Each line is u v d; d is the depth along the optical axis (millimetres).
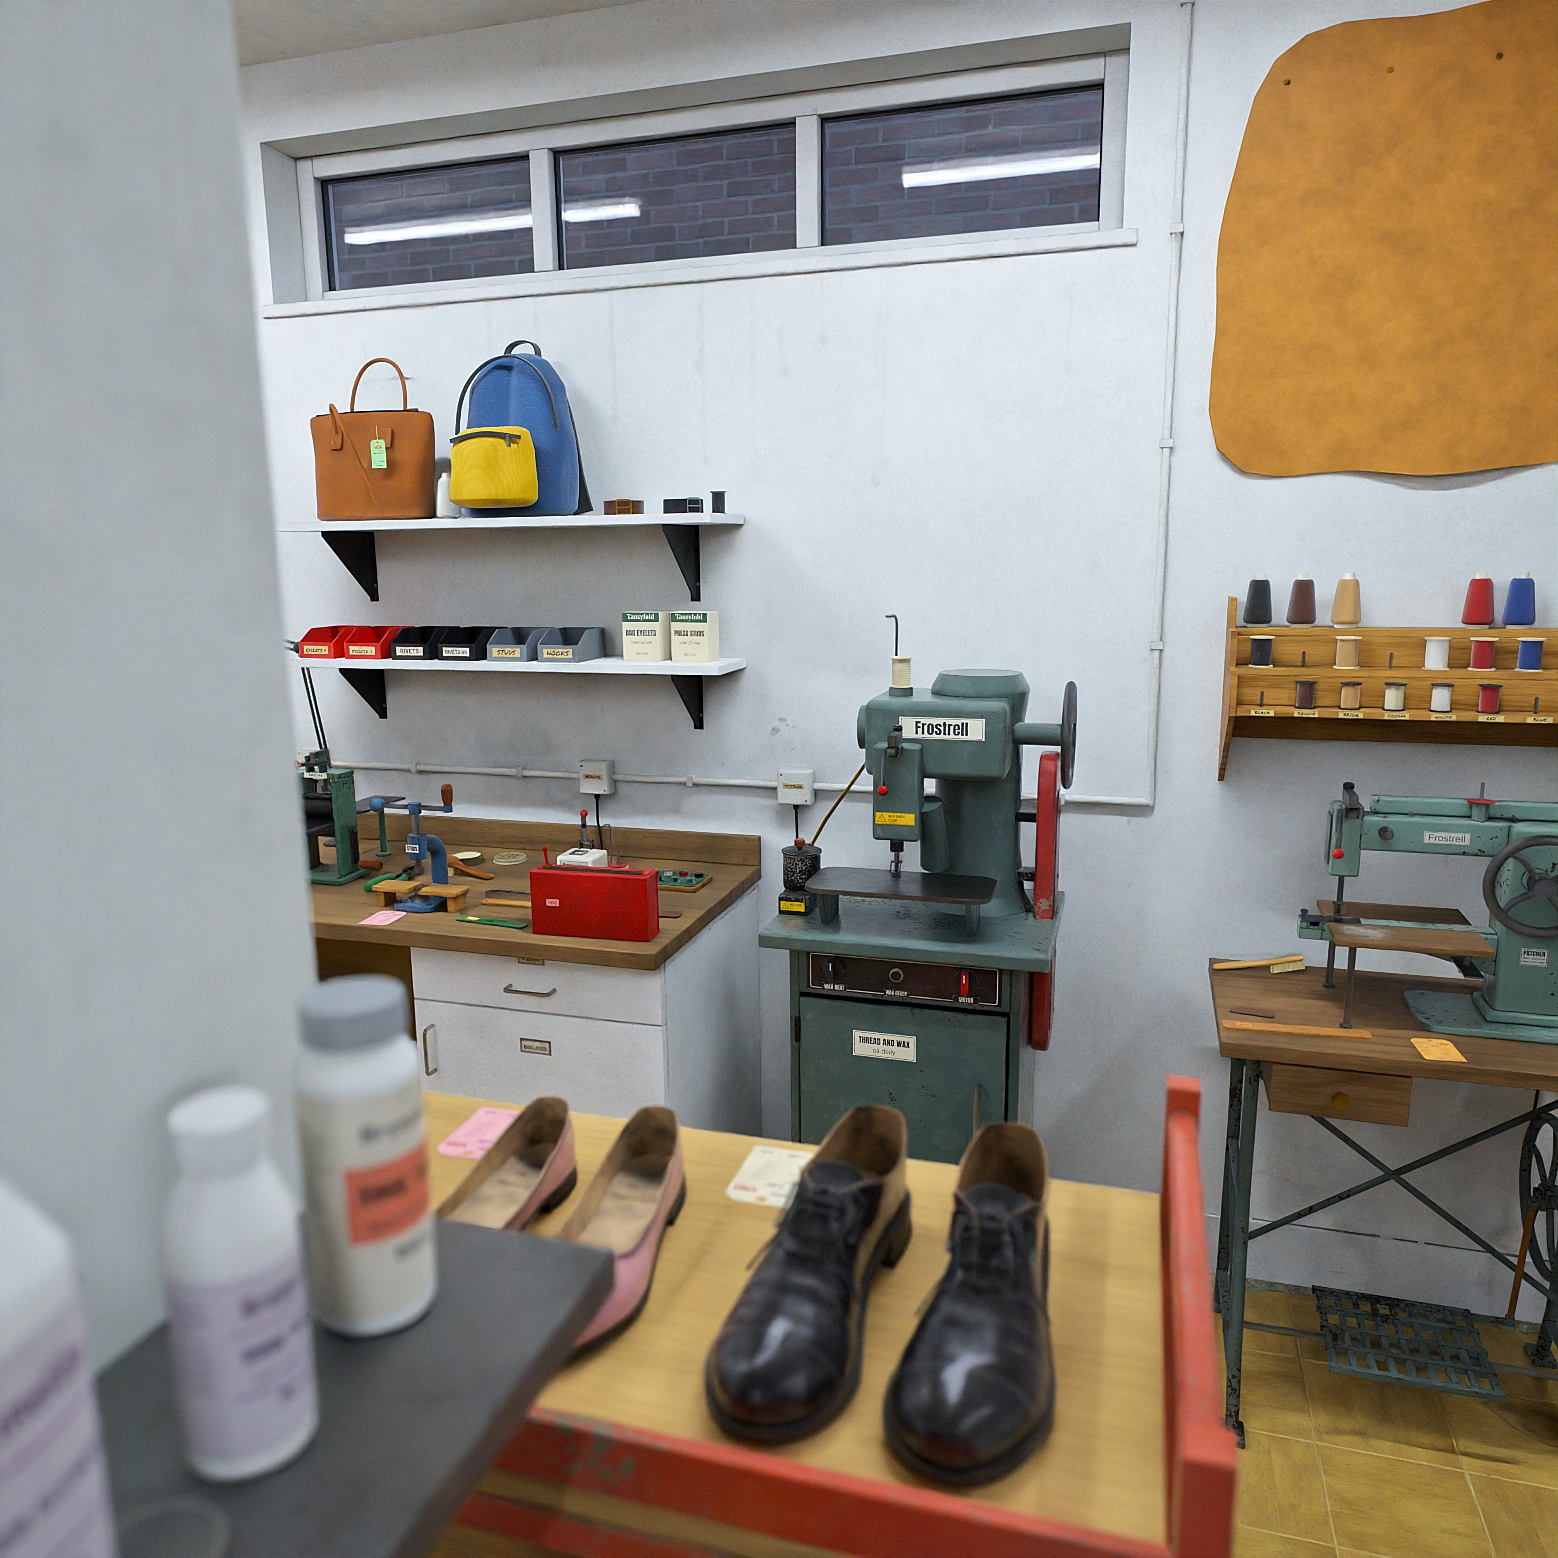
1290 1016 2148
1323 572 2354
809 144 2618
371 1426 428
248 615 523
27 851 424
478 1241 542
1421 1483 2078
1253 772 2460
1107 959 2621
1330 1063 2002
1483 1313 2507
